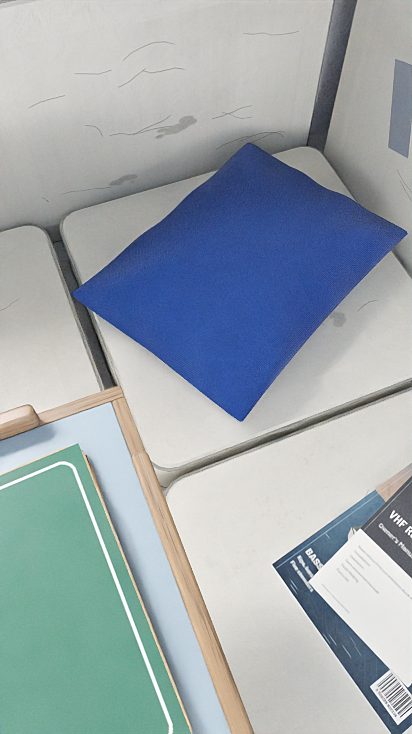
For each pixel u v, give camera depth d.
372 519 0.701
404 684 0.622
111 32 0.760
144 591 0.416
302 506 0.720
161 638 0.401
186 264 0.778
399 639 0.637
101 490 0.451
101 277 0.808
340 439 0.765
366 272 0.833
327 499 0.724
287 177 0.874
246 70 0.885
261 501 0.723
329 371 0.812
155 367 0.813
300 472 0.741
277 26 0.844
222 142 0.983
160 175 0.991
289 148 1.057
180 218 0.833
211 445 0.762
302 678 0.630
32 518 0.428
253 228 0.806
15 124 0.813
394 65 0.799
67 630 0.392
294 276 0.776
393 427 0.772
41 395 0.791
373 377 0.811
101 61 0.786
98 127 0.868
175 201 0.964
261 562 0.688
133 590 0.404
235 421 0.777
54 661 0.383
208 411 0.781
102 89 0.820
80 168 0.916
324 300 0.784
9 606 0.399
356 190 0.996
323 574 0.669
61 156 0.884
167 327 0.754
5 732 0.364
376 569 0.673
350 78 0.909
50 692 0.374
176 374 0.808
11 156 0.852
